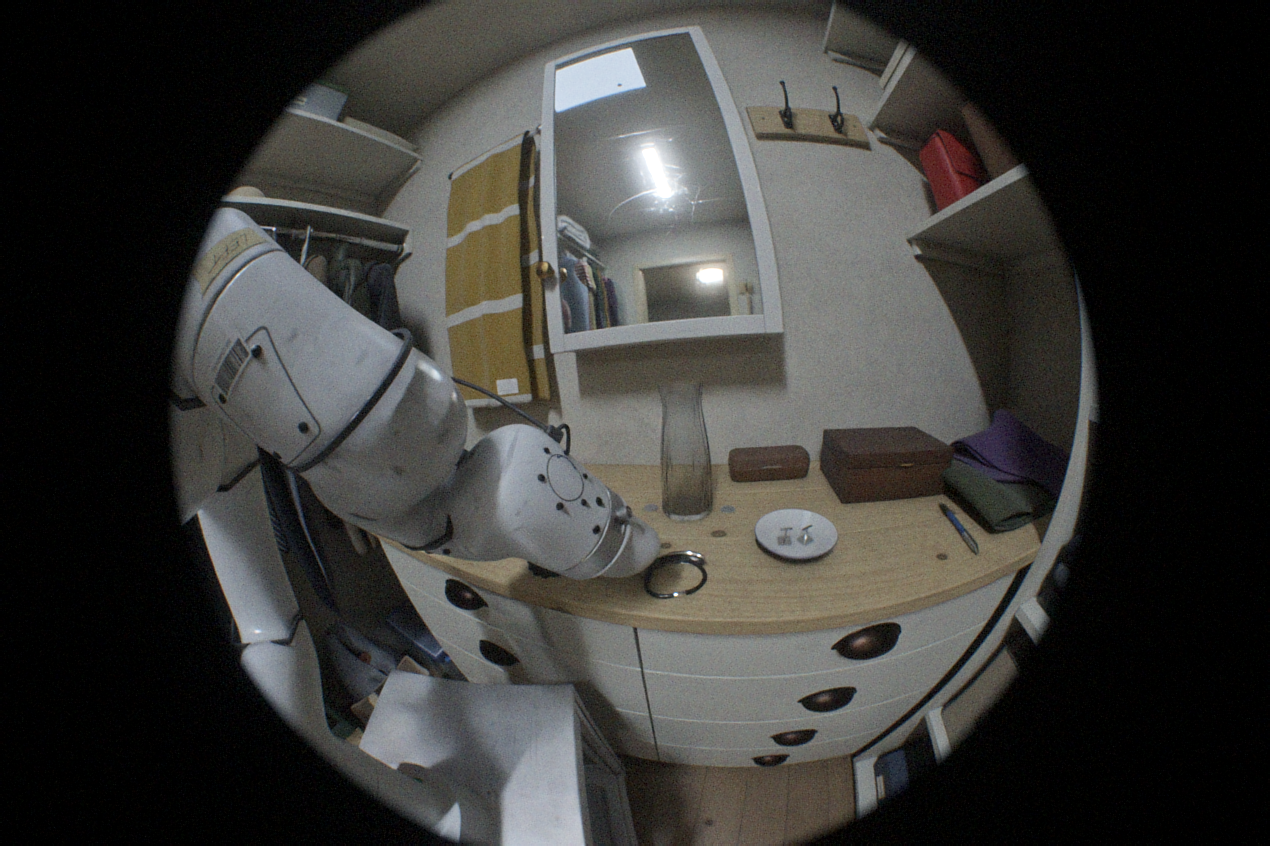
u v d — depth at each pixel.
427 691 0.236
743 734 0.309
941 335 0.410
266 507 0.097
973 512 0.228
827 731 0.264
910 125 0.237
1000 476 0.233
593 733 0.297
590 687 0.355
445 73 0.422
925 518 0.271
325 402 0.065
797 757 0.312
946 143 0.164
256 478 0.089
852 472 0.361
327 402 0.066
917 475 0.319
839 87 0.298
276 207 0.224
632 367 0.629
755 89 0.378
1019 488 0.188
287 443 0.057
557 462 0.163
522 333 0.590
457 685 0.264
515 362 0.609
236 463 0.064
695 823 0.220
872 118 0.285
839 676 0.230
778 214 0.470
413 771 0.079
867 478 0.353
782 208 0.464
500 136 0.569
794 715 0.267
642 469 0.637
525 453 0.149
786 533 0.310
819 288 0.485
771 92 0.369
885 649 0.180
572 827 0.081
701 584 0.275
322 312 0.065
